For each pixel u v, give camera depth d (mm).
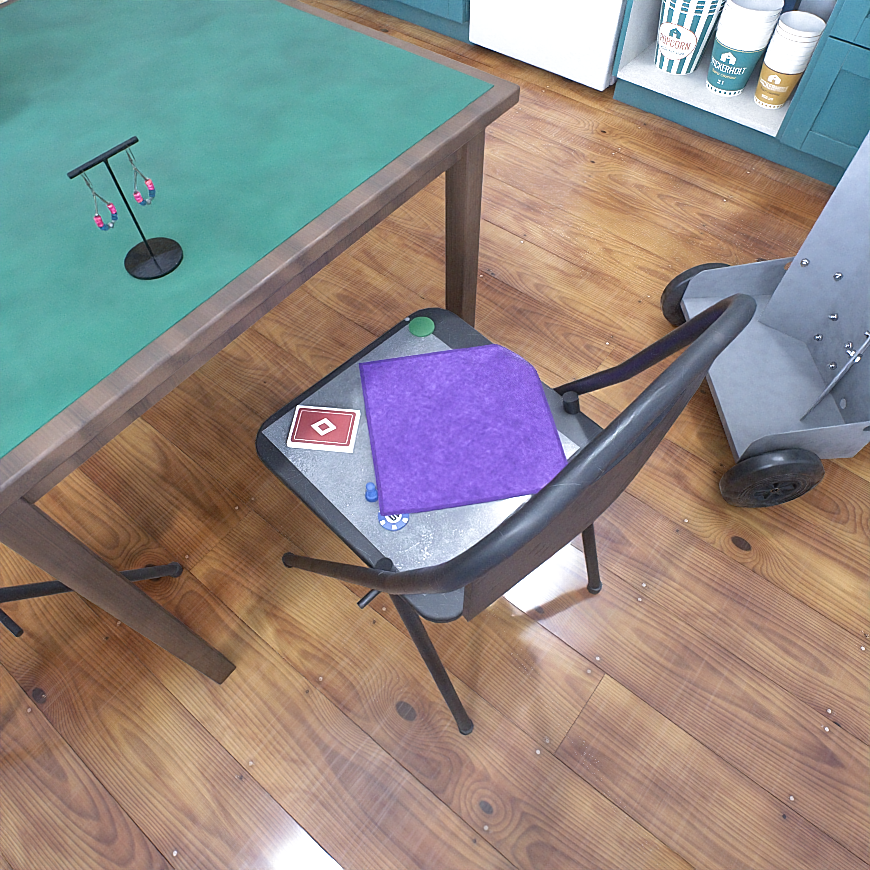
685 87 1899
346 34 861
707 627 1153
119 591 735
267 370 1489
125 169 707
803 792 1007
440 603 726
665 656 1127
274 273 617
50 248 638
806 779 1016
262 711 1090
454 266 1016
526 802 1009
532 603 1183
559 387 895
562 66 2051
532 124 2005
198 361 653
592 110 2043
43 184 696
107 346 566
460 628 1161
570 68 2038
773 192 1811
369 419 859
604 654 1131
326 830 993
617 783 1021
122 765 1046
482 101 769
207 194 679
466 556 438
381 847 979
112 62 836
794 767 1026
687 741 1052
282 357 1509
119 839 988
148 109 771
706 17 1775
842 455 1206
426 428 849
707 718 1070
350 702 1096
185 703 1098
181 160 713
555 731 1065
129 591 751
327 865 967
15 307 595
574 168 1880
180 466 1354
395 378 895
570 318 1561
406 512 780
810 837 973
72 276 616
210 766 1044
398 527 772
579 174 1865
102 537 1269
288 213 659
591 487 489
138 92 793
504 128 1995
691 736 1056
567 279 1632
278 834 990
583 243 1704
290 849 979
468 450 830
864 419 1178
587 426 850
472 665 1126
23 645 1154
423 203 1803
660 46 1905
